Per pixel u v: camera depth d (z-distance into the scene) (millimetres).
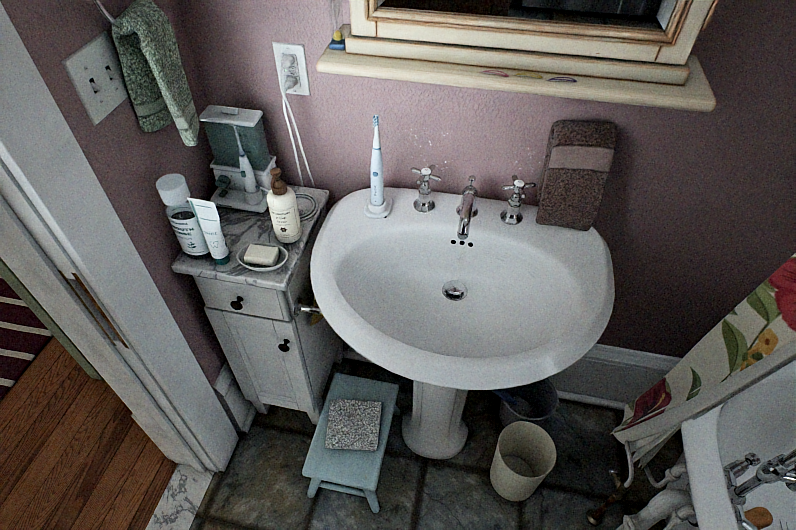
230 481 1566
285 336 1255
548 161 1046
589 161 1004
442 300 1177
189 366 1267
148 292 1052
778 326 850
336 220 1143
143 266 1023
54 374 1824
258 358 1388
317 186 1323
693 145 1021
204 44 1090
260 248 1093
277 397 1537
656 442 1176
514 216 1127
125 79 897
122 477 1575
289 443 1648
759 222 1119
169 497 1530
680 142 1023
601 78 838
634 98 808
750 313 901
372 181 1087
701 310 1355
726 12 840
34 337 1920
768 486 1374
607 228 1221
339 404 1512
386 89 1076
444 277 1222
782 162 1008
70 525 1482
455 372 886
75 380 1807
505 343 1059
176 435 1371
